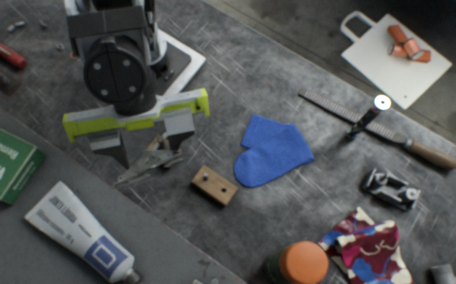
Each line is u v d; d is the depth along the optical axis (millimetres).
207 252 745
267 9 2022
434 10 2030
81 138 818
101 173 794
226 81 865
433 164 807
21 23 900
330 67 1915
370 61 1915
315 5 2033
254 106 846
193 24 913
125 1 390
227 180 767
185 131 506
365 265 727
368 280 729
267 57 886
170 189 785
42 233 438
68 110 838
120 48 357
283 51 892
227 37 902
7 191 425
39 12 919
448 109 1847
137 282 397
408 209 761
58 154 469
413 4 2041
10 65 872
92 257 400
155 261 430
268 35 1971
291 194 784
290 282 589
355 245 713
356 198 782
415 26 1997
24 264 427
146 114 468
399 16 2016
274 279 684
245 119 836
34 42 892
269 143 811
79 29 360
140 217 445
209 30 908
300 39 1965
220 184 764
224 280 424
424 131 831
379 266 734
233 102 849
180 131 505
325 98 845
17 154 436
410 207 752
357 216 767
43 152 458
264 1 2038
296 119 837
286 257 552
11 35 898
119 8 362
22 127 479
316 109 845
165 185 787
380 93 1871
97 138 496
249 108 845
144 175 554
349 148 817
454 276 736
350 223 764
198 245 750
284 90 859
